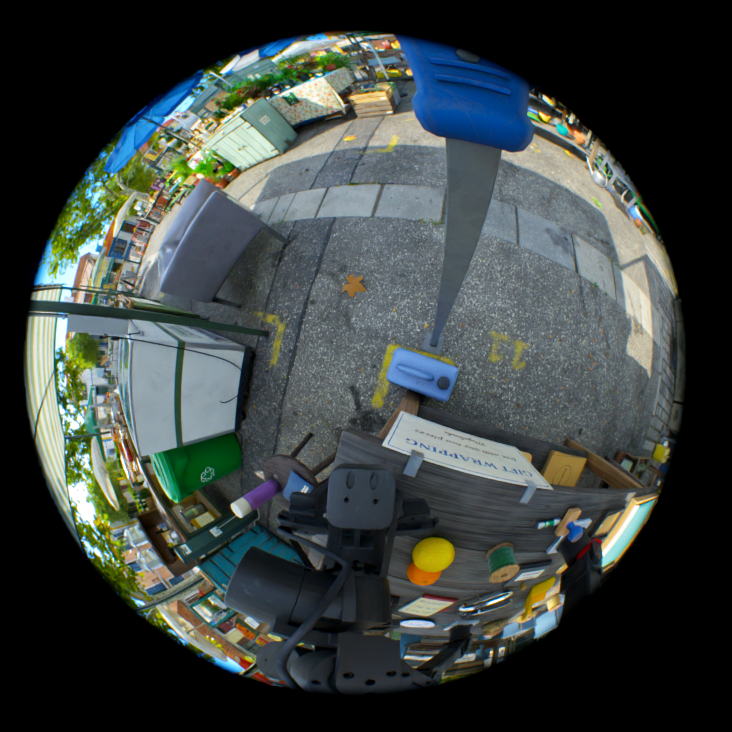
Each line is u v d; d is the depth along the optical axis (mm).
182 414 861
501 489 201
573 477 458
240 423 1337
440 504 231
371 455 267
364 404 1108
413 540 242
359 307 1117
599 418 574
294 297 1270
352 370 1131
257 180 1534
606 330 555
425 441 306
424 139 912
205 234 784
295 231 1286
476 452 294
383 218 1060
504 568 131
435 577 182
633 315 387
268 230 1094
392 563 251
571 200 524
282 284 1309
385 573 99
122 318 429
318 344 1204
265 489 682
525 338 807
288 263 1296
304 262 1248
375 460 265
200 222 704
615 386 516
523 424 804
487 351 886
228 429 1232
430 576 183
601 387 581
